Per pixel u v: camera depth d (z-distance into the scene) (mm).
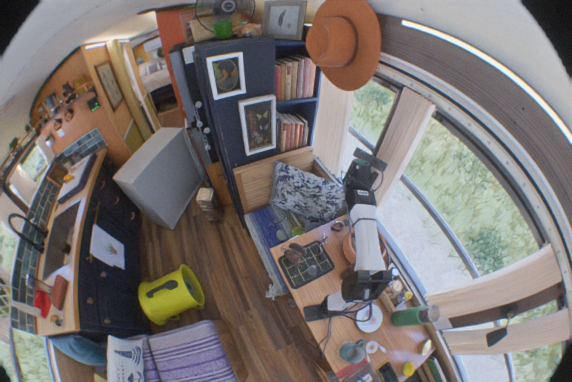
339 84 601
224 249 1641
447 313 458
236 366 892
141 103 2049
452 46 191
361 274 356
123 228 1326
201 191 1524
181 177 1721
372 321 664
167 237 1686
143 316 1074
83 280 623
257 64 591
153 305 980
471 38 129
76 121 835
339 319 690
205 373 707
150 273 1456
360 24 339
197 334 838
